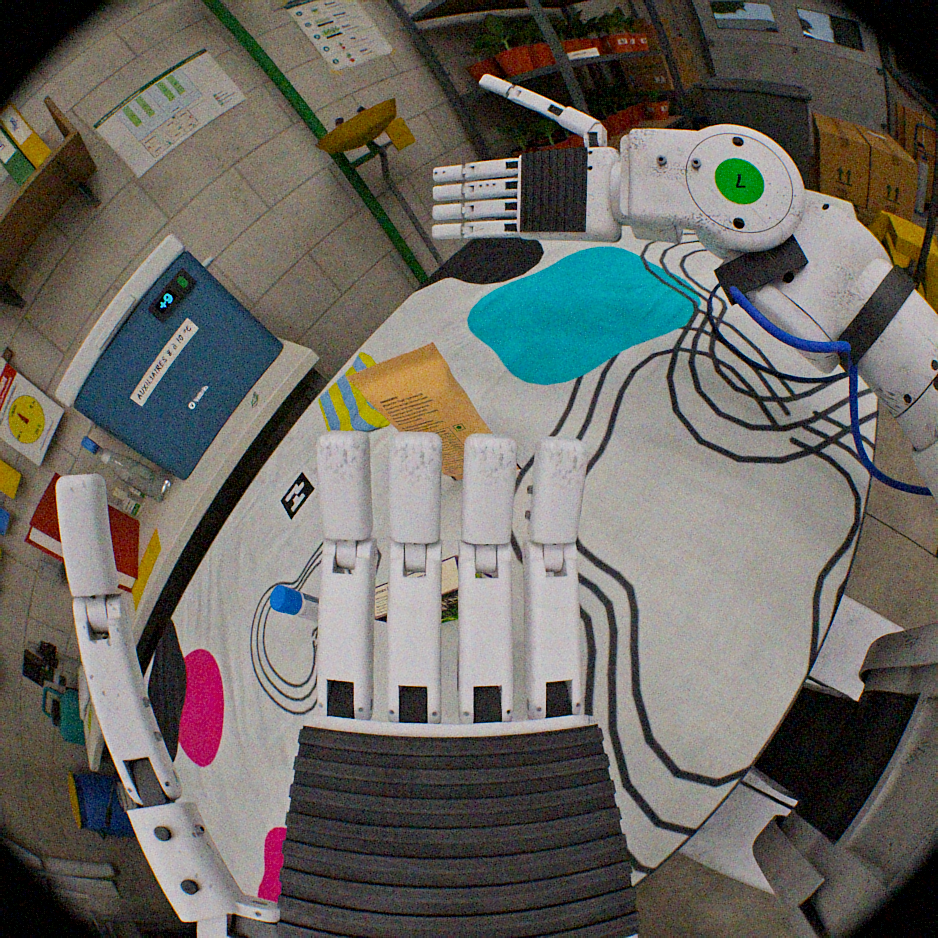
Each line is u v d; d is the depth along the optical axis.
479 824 0.051
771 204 0.113
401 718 0.079
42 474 0.575
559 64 0.613
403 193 1.101
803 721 0.187
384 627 0.337
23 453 0.488
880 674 0.127
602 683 0.232
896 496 0.566
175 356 0.534
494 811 0.053
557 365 0.407
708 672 0.200
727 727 0.172
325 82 0.663
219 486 0.590
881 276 0.090
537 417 0.382
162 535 0.597
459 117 1.044
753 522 0.234
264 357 0.678
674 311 0.370
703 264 0.386
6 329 0.343
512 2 0.649
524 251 0.584
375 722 0.071
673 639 0.225
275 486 0.553
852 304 0.113
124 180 0.447
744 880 0.189
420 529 0.094
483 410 0.422
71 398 0.389
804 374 0.259
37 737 0.481
